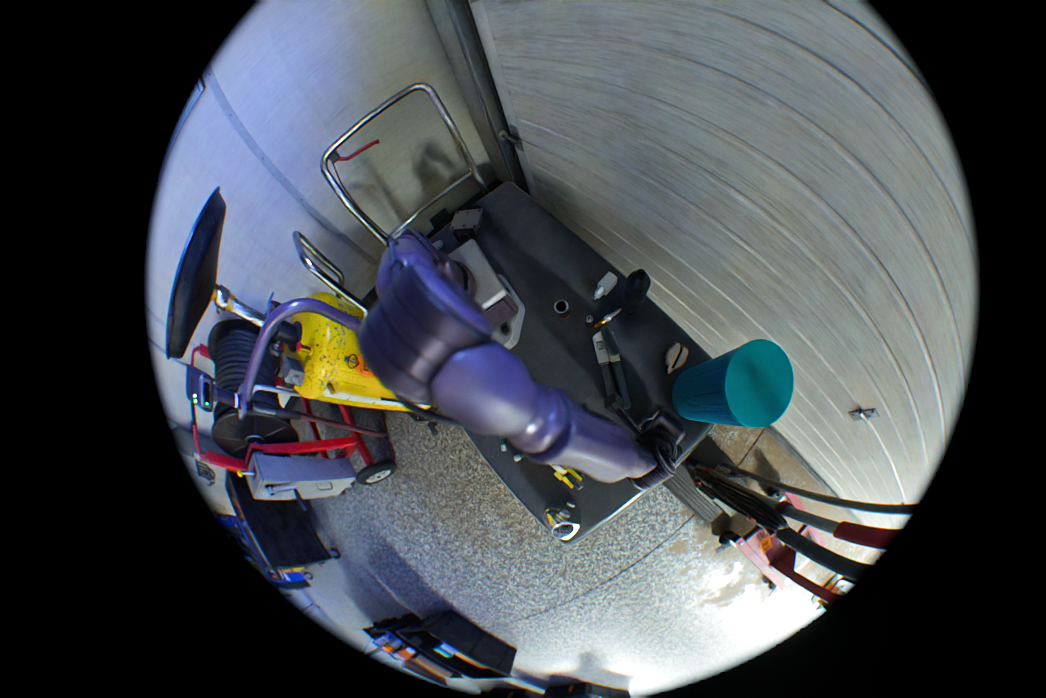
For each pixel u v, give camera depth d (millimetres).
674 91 336
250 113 260
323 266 978
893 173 102
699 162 415
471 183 1430
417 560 678
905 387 150
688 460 794
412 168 1087
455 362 123
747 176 350
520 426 140
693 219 538
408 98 821
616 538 730
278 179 553
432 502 860
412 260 208
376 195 1024
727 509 550
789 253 368
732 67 225
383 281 195
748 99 247
